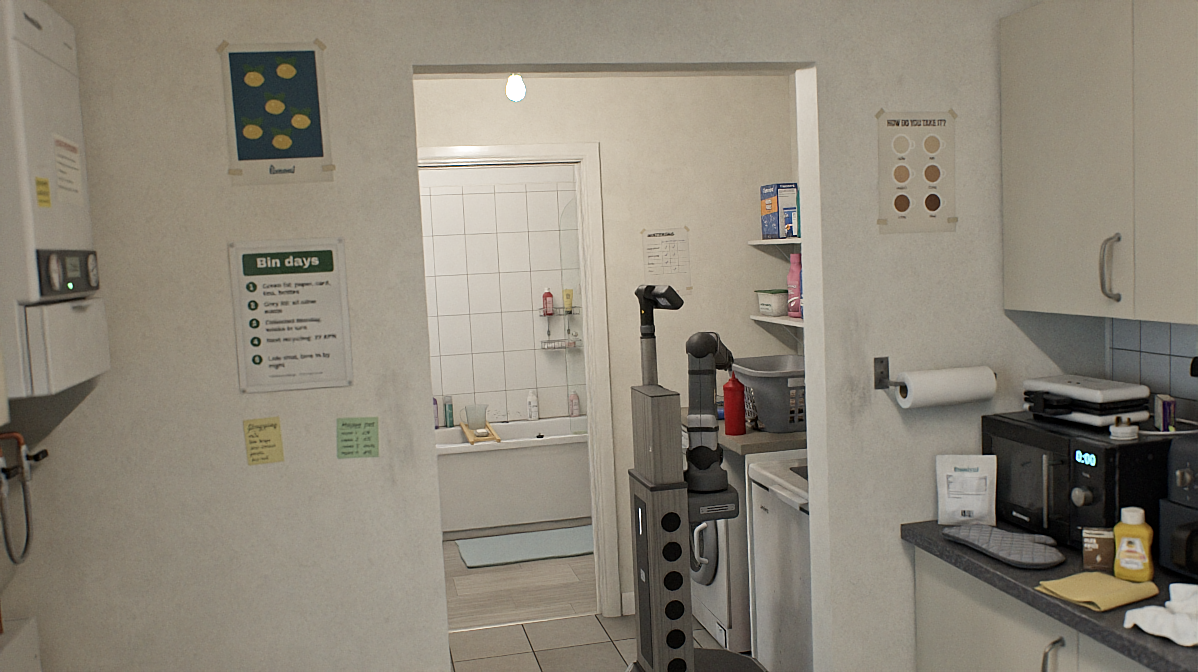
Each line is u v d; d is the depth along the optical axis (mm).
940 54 2525
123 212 2138
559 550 5575
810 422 2629
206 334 2194
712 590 4193
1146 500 2183
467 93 4257
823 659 2646
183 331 2183
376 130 2240
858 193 2505
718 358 3420
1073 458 2246
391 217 2262
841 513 2563
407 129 2254
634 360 4508
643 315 3328
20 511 2138
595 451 4501
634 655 4120
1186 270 1995
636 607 3347
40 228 1732
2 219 1674
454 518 5872
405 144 2256
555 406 6658
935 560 2491
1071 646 2007
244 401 2223
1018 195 2499
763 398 3842
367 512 2301
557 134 4354
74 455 2154
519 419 6606
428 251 6398
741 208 4563
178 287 2174
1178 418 2452
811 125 2503
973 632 2347
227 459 2224
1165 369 2483
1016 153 2495
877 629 2612
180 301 2177
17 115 1669
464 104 4257
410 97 2250
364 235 2252
